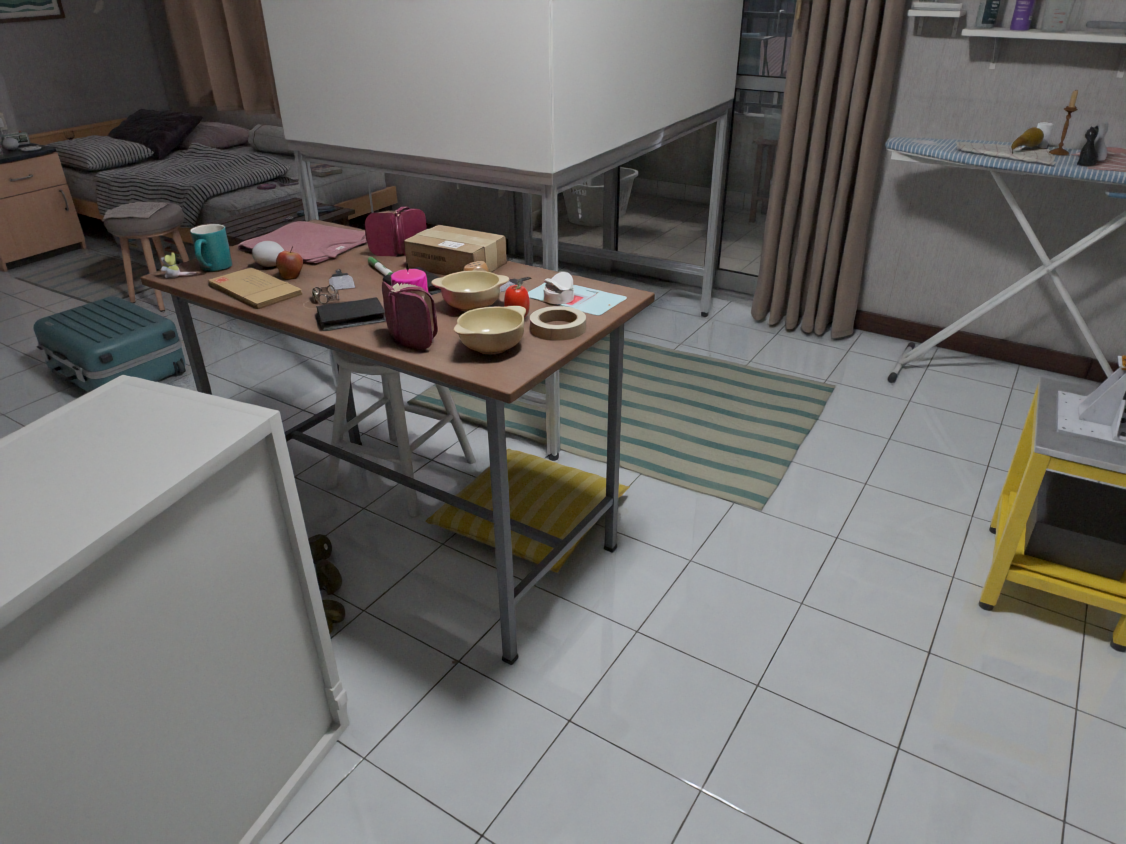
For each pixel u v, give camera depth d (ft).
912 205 9.867
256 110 14.956
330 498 7.651
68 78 15.408
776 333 10.832
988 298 9.852
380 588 6.559
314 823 4.776
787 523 7.246
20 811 3.185
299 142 7.924
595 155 7.138
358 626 6.189
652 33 7.503
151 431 3.955
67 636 3.244
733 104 10.910
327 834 4.715
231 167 13.134
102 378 9.139
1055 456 5.454
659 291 12.207
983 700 5.505
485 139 6.771
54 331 9.418
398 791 4.959
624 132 7.519
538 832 4.717
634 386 9.526
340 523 7.314
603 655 5.910
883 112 9.151
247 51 14.430
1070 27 8.234
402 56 6.819
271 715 4.650
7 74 14.512
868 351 10.322
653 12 7.411
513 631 5.712
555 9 6.002
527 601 6.411
